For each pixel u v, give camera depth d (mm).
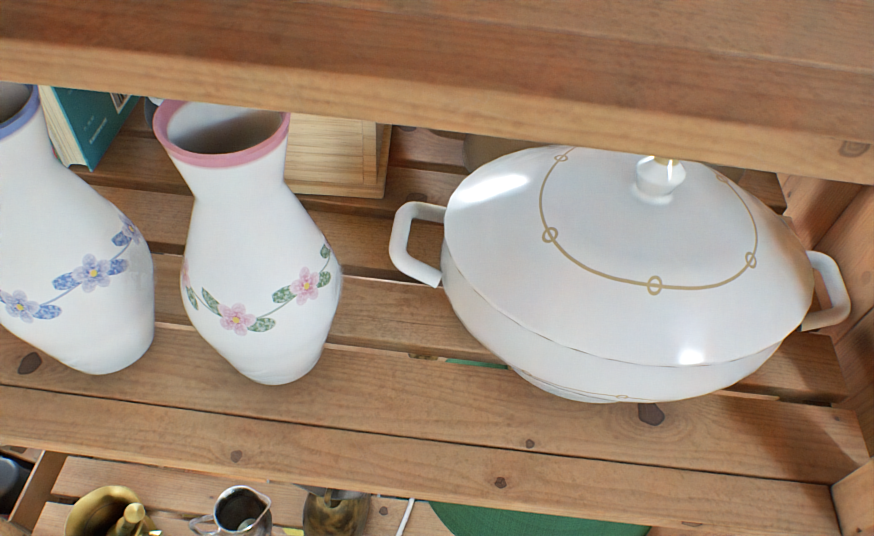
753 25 217
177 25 191
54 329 389
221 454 440
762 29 216
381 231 576
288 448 446
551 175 399
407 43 194
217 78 186
